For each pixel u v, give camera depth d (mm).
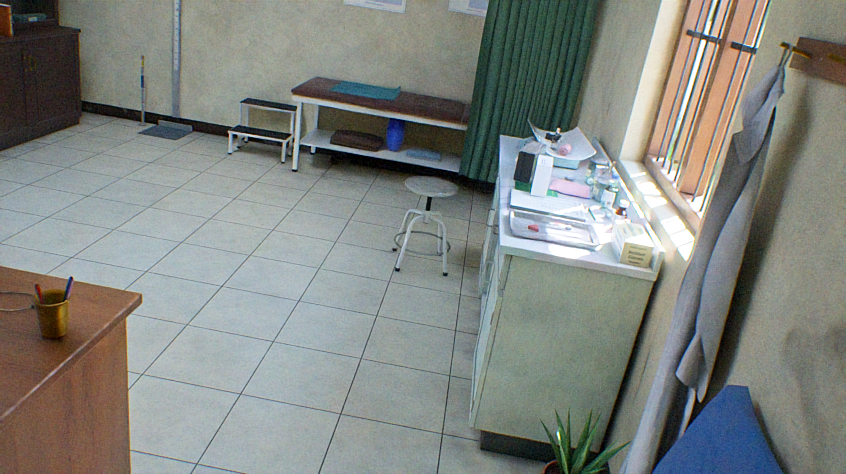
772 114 1408
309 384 2668
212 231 3889
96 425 1608
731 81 2181
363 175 5331
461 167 4641
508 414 2386
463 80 5355
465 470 2344
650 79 2909
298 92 4886
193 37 5461
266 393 2572
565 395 2331
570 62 4264
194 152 5215
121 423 1743
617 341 2231
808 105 1385
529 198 2584
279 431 2383
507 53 4286
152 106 5721
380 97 4951
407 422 2541
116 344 1638
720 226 1526
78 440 1534
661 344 2022
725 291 1489
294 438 2361
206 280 3332
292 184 4869
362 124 5580
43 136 5016
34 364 1341
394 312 3325
